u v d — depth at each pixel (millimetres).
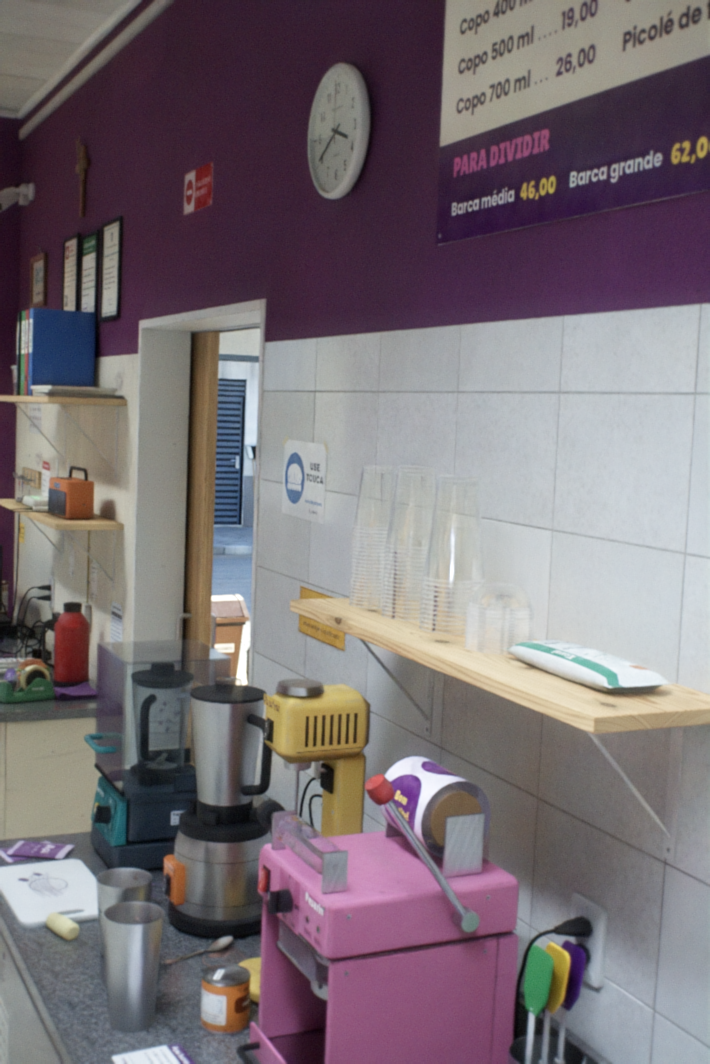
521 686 1599
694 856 1626
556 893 1905
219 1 3275
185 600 4090
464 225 2143
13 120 5627
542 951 1653
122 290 4123
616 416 1772
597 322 1812
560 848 1896
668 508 1673
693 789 1628
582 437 1845
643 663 1720
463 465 2153
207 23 3361
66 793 4056
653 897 1700
